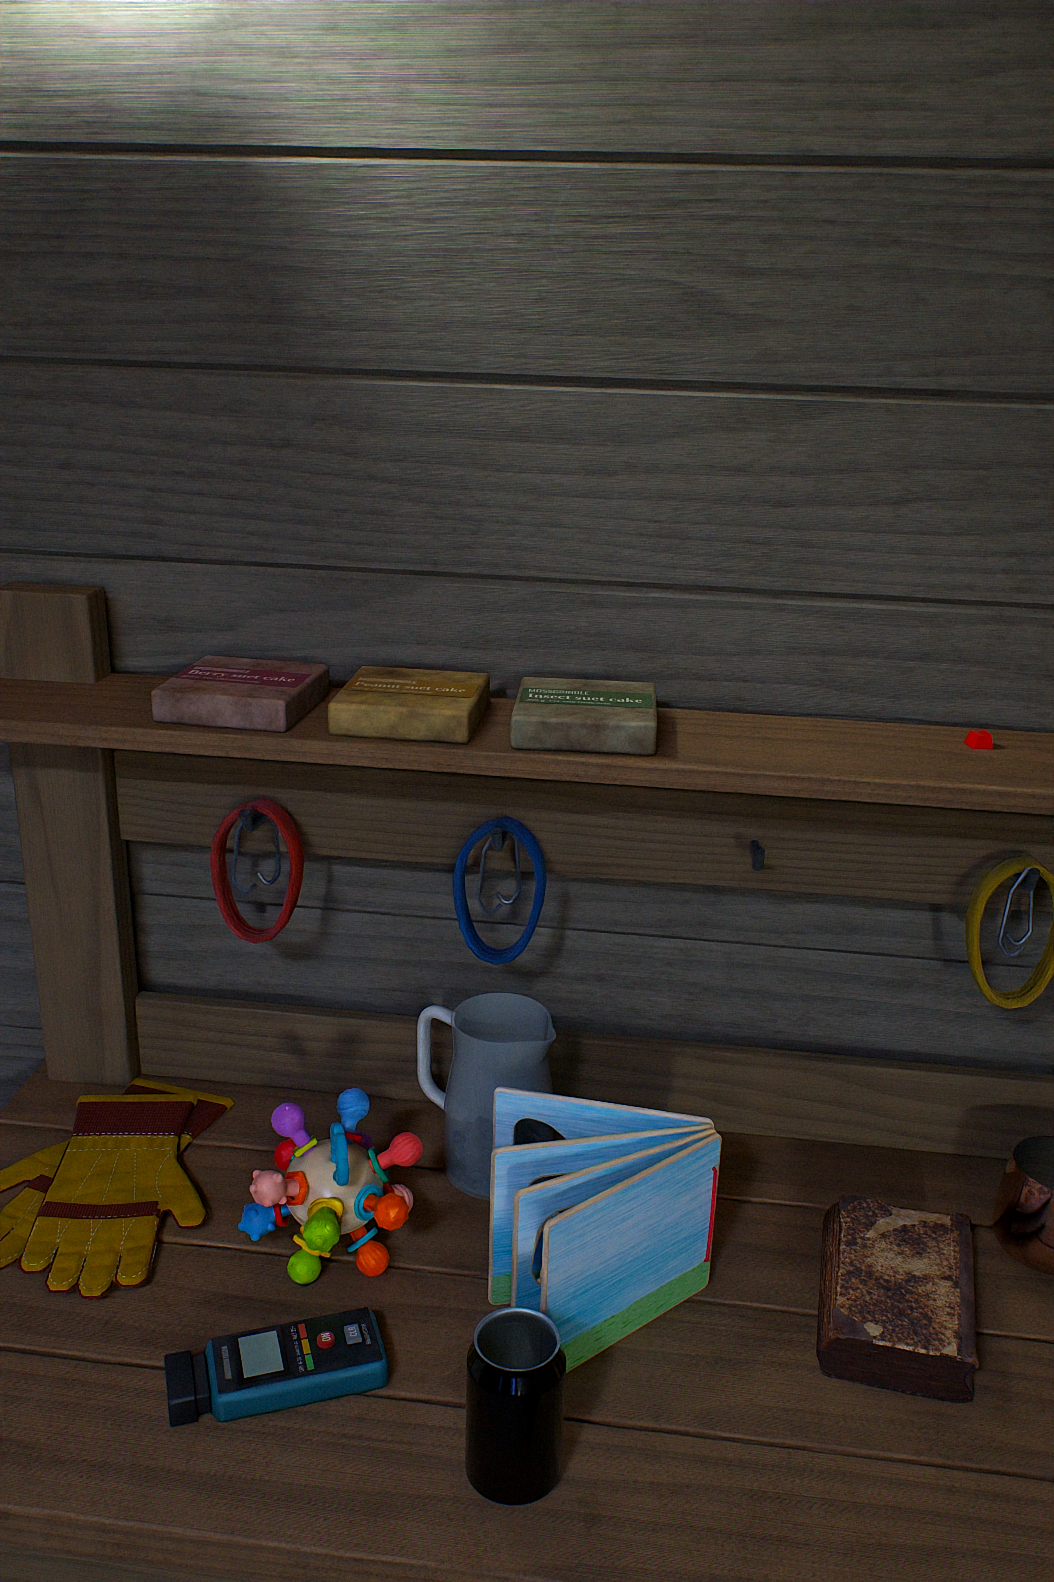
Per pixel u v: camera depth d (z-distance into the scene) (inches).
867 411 43.40
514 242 43.01
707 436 44.32
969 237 41.25
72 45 42.69
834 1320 39.69
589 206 42.35
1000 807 40.02
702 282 42.70
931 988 50.20
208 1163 48.77
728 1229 46.12
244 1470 36.40
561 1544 34.53
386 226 43.35
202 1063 53.22
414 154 42.65
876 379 43.03
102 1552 35.29
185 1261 43.96
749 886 47.51
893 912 49.34
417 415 45.32
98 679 47.52
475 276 43.53
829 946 50.15
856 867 46.74
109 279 45.08
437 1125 51.29
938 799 40.19
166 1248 44.51
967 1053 50.95
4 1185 46.94
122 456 47.15
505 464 45.50
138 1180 46.82
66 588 46.99
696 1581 33.65
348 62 41.82
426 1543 34.46
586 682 45.06
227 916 47.77
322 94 42.23
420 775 47.68
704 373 43.65
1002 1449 37.71
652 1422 38.29
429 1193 47.51
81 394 46.57
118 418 46.69
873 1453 37.55
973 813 45.53
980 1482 36.65
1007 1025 50.33
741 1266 44.41
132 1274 42.43
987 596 44.94
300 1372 38.25
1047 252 41.12
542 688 44.22
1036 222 40.87
